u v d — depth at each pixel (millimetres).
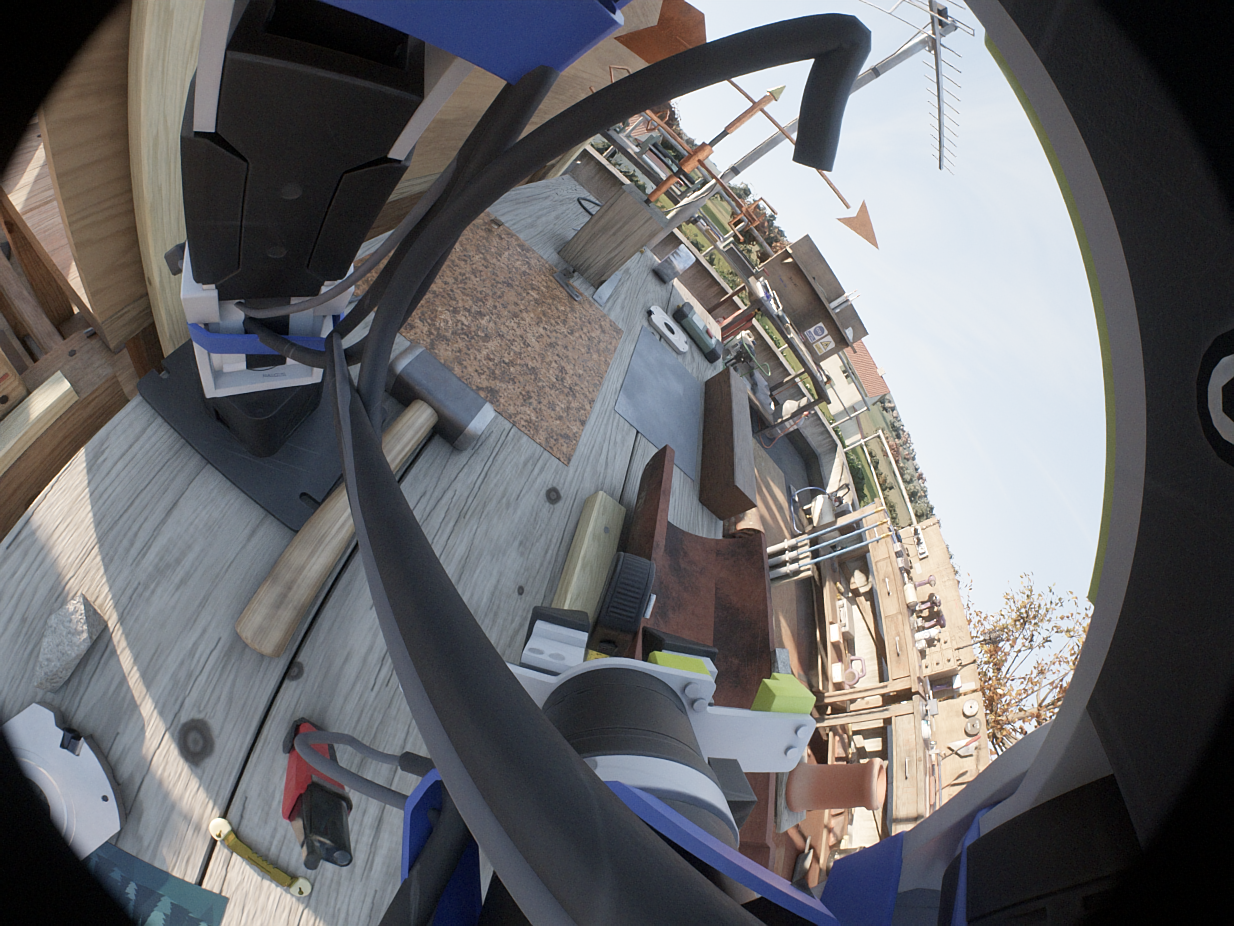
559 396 459
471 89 352
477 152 57
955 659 1690
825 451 4326
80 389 113
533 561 337
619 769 62
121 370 396
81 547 82
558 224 679
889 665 1831
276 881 76
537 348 468
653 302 820
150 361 200
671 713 94
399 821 154
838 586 2872
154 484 134
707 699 115
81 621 64
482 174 56
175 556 133
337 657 189
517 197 619
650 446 552
